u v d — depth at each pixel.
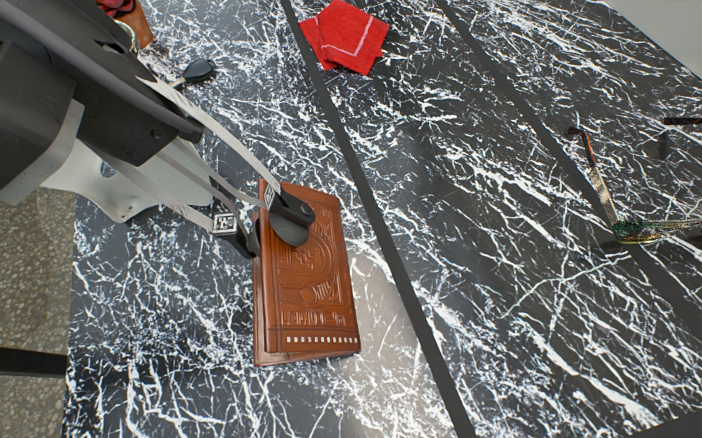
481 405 0.288
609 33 0.475
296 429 0.290
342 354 0.312
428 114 0.435
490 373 0.298
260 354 0.312
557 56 0.464
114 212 0.391
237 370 0.315
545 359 0.300
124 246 0.382
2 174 0.138
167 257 0.372
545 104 0.428
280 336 0.261
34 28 0.141
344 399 0.298
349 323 0.309
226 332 0.331
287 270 0.292
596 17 0.492
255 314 0.328
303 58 0.500
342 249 0.345
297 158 0.419
